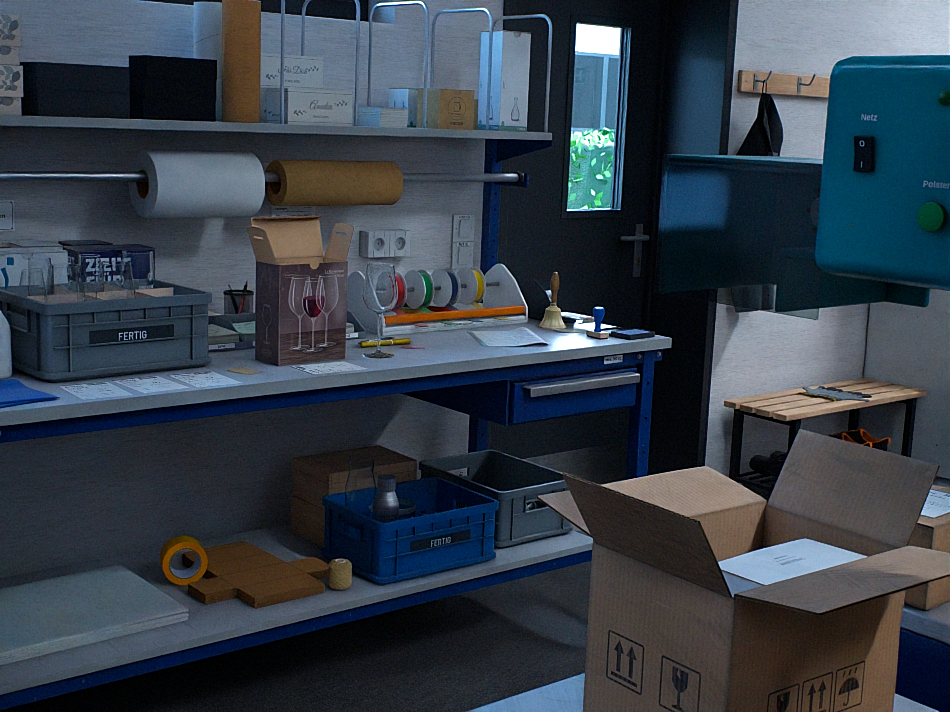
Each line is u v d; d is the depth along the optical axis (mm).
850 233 1305
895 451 5657
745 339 5204
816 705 1544
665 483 1779
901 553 1569
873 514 1662
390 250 3970
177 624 3098
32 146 3279
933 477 1625
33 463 3416
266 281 3042
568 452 5120
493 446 4427
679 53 5019
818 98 5247
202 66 3194
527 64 3822
